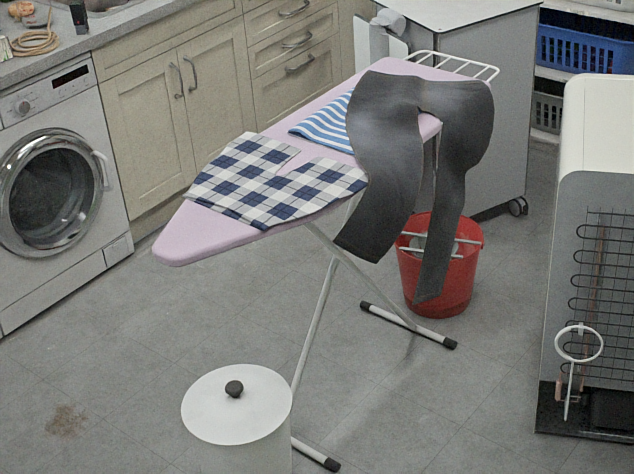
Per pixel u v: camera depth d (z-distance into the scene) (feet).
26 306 10.385
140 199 11.267
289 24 12.446
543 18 12.700
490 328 9.916
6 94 9.274
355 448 8.634
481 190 11.090
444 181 8.250
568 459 8.357
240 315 10.383
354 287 10.669
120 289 10.937
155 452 8.759
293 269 11.039
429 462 8.435
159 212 11.916
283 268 11.069
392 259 11.074
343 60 13.705
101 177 10.443
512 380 9.241
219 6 11.314
